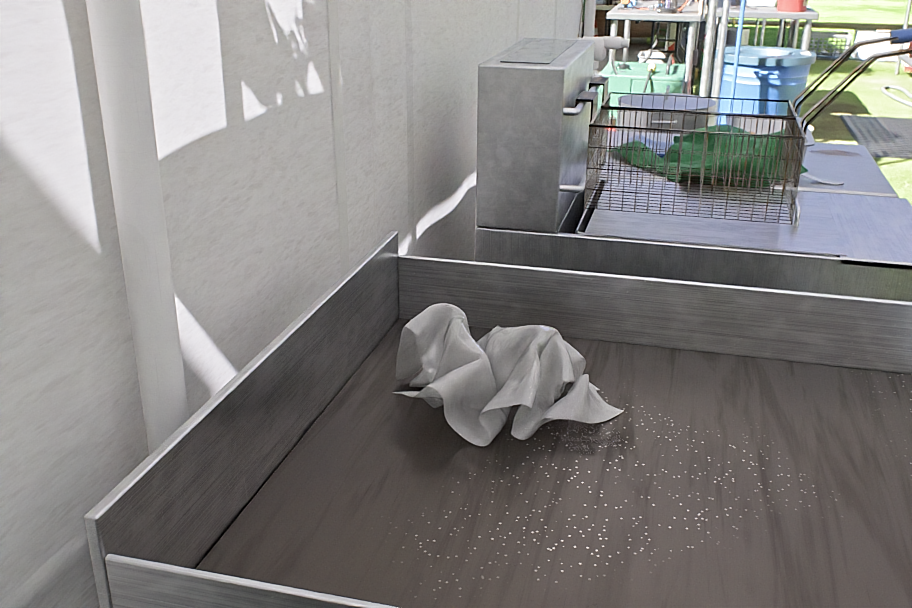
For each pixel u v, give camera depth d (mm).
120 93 688
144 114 703
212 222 934
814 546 732
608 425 908
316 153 1169
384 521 759
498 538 739
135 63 686
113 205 761
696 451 864
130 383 810
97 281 750
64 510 741
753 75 5259
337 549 725
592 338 1099
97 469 775
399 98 1468
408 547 728
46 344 700
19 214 657
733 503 786
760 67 5223
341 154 1238
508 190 1530
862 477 824
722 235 1526
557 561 713
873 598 675
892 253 1450
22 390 681
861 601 672
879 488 808
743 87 5318
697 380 999
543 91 1455
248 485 782
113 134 701
